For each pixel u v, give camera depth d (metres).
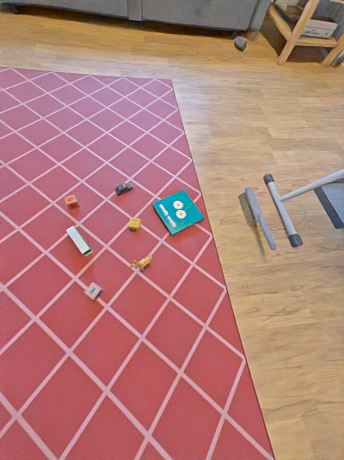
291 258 0.653
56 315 0.492
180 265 0.591
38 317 0.485
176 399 0.444
